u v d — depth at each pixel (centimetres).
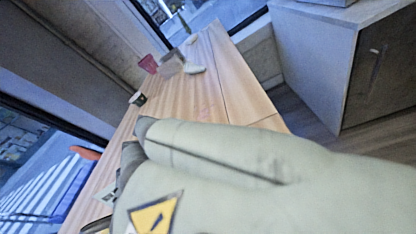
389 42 57.0
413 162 80.6
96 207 41.0
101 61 137.9
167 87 73.0
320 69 85.6
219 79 48.6
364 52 59.1
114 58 137.3
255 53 145.7
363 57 60.8
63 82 103.1
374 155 90.9
